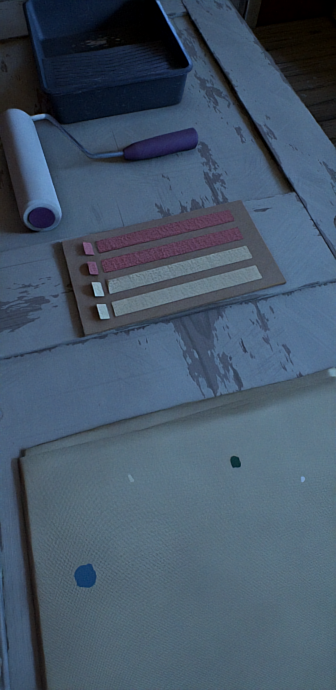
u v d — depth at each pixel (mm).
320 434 393
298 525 357
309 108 1810
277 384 421
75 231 526
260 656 315
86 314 452
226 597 333
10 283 480
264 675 310
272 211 529
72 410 413
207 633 322
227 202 547
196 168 579
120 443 391
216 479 375
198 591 336
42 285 478
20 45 736
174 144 570
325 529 355
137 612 328
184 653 316
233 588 336
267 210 530
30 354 444
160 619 326
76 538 354
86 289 468
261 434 393
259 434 393
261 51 705
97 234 506
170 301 458
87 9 717
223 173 573
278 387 419
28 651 321
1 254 501
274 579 339
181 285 468
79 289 468
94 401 418
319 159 574
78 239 503
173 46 638
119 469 379
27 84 679
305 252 497
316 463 380
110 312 453
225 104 647
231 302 464
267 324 458
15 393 423
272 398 410
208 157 589
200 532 355
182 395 420
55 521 360
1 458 392
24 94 666
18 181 491
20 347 440
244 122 625
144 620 326
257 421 399
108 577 340
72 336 446
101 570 342
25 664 317
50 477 378
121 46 679
